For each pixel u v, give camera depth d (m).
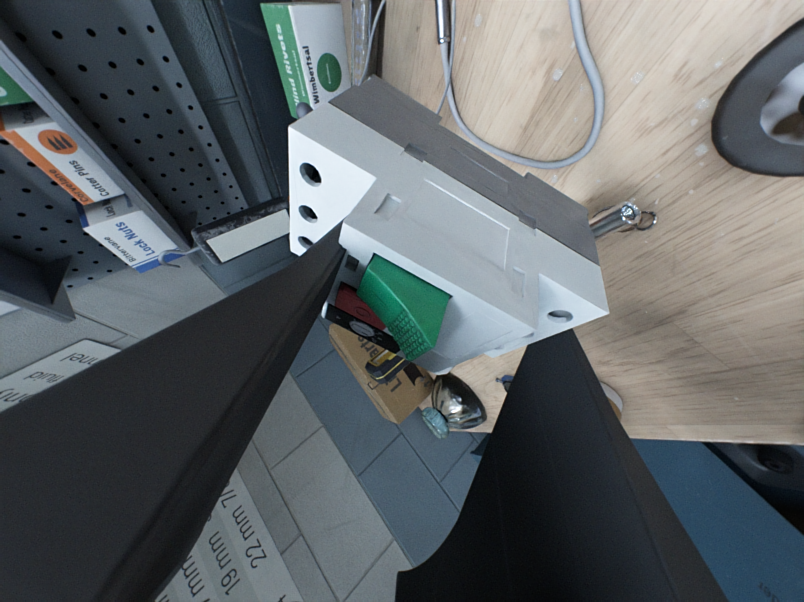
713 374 0.186
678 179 0.150
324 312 0.078
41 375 0.491
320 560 0.716
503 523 0.068
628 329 0.216
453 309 0.055
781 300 0.144
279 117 0.419
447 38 0.202
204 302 0.636
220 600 0.652
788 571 0.437
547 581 0.055
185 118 0.338
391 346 0.080
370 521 0.774
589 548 0.050
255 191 0.508
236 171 0.456
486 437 0.852
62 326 0.454
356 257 0.053
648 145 0.152
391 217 0.052
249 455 0.804
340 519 0.765
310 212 0.084
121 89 0.284
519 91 0.188
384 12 0.238
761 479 0.763
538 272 0.061
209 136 0.370
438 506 0.818
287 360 0.052
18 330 0.413
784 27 0.105
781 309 0.145
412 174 0.062
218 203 0.451
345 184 0.060
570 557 0.053
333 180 0.061
